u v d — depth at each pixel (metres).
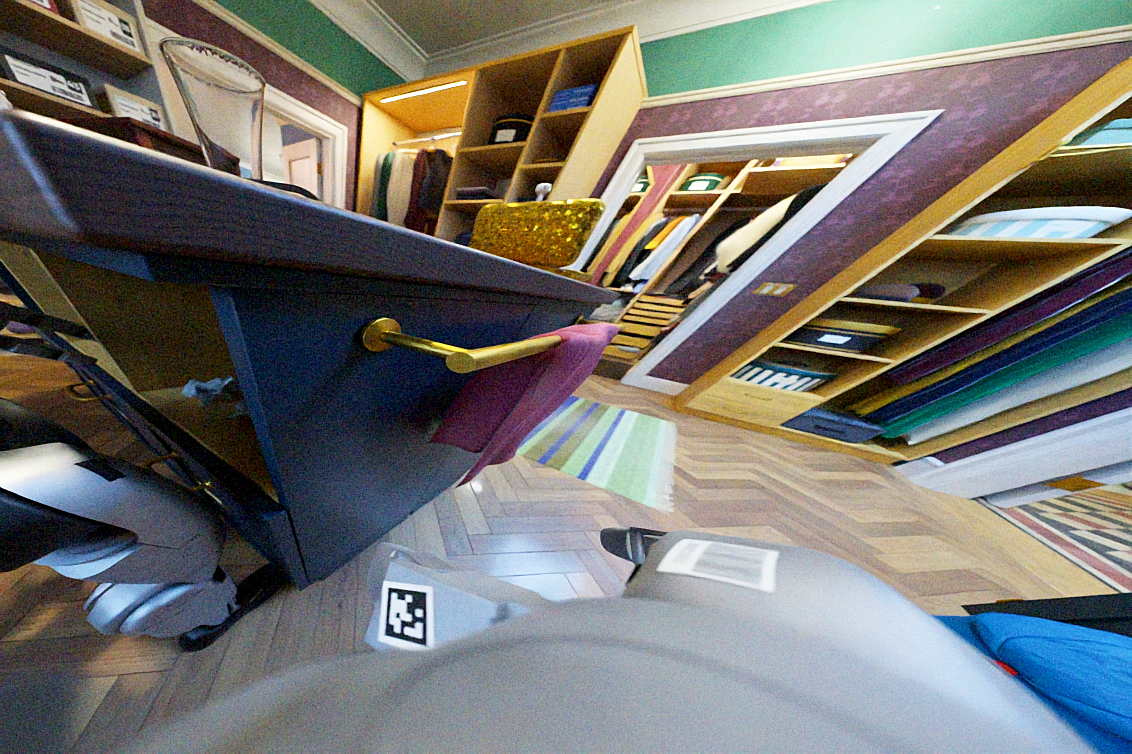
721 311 1.944
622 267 2.877
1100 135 0.926
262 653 0.497
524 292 0.242
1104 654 0.363
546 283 0.259
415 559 0.089
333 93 1.883
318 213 0.093
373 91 1.912
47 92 1.098
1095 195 1.157
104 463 0.179
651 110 1.656
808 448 1.643
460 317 0.229
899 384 1.411
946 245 1.192
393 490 0.473
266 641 0.513
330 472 0.267
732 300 1.887
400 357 0.212
